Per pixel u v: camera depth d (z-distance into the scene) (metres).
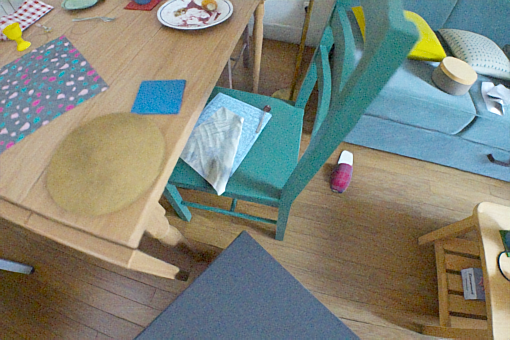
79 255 0.961
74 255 0.960
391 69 0.246
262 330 0.430
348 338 0.422
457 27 1.192
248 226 1.054
